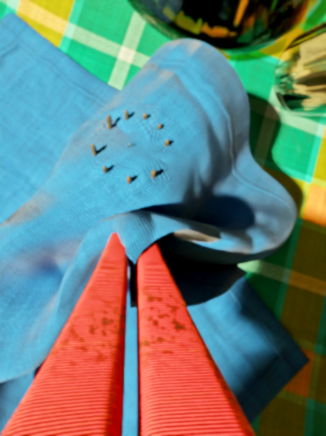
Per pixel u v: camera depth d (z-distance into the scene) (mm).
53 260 81
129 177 71
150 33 167
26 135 147
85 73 156
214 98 83
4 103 147
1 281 74
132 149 76
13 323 76
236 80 86
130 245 61
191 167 83
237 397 146
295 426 149
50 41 157
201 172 87
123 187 74
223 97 85
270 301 156
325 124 176
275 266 159
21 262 75
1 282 74
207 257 87
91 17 163
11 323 76
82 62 158
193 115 81
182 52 87
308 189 169
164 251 88
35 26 157
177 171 79
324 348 157
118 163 75
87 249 69
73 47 159
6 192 142
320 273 163
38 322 76
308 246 164
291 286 159
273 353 151
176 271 92
